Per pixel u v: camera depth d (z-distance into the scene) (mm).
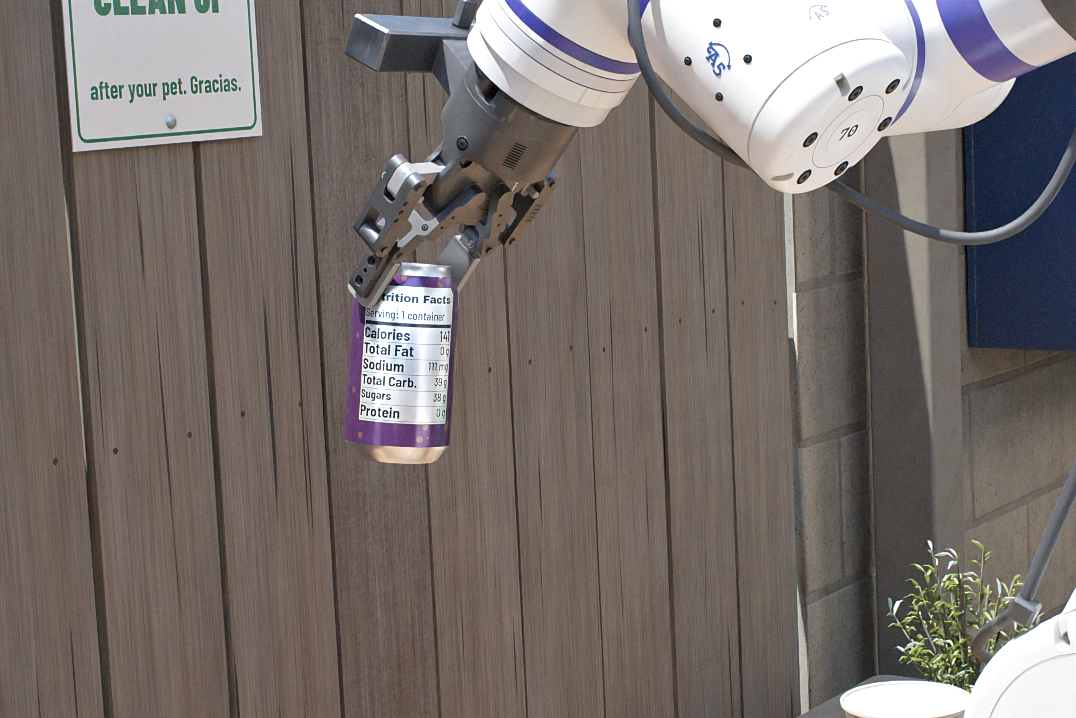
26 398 1872
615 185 2566
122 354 1957
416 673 2303
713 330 2750
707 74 1235
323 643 2186
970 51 1292
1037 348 3263
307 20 2133
